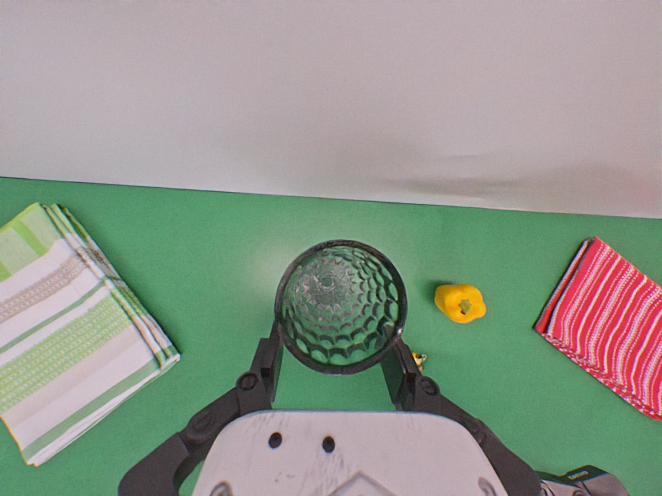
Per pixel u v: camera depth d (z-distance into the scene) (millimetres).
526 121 117
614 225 337
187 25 73
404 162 172
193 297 268
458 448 79
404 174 197
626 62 81
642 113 108
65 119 131
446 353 300
